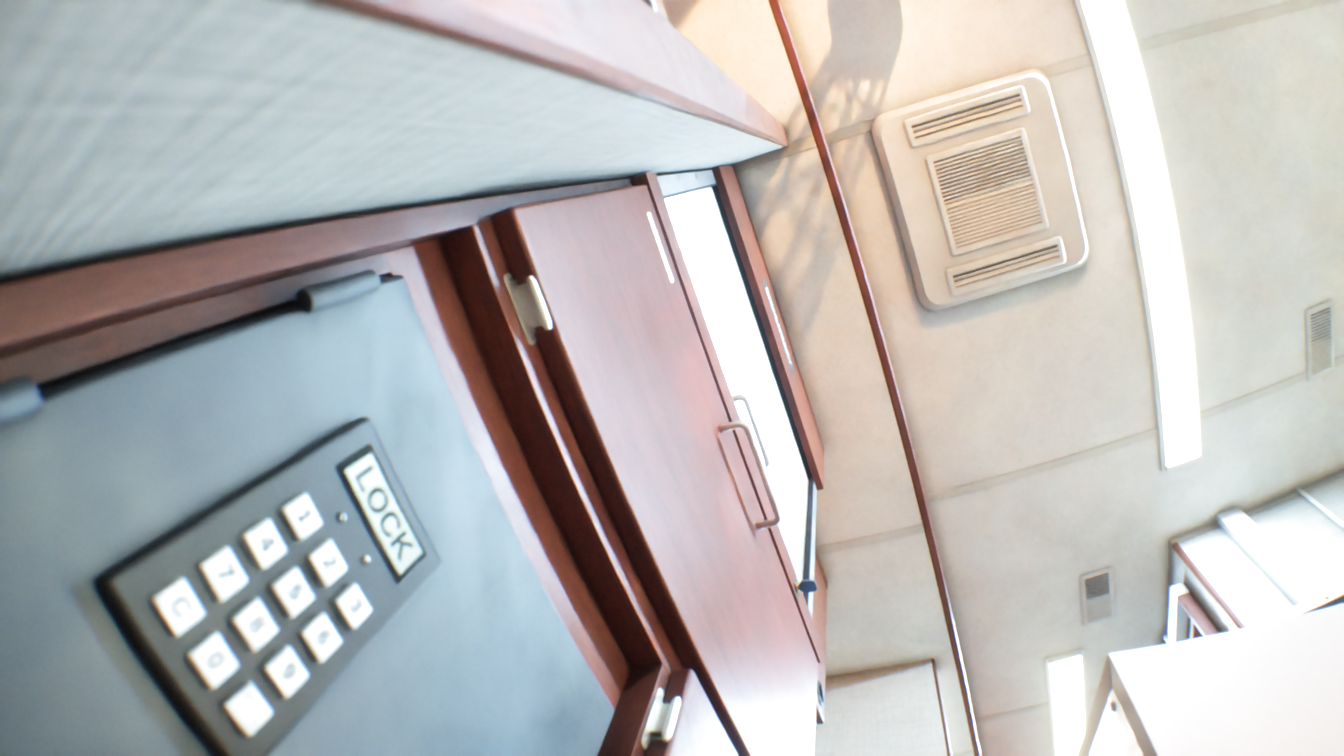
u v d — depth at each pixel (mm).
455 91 166
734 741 483
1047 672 1825
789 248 1525
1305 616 326
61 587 109
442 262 383
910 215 1559
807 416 1478
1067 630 1788
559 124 273
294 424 223
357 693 200
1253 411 1522
